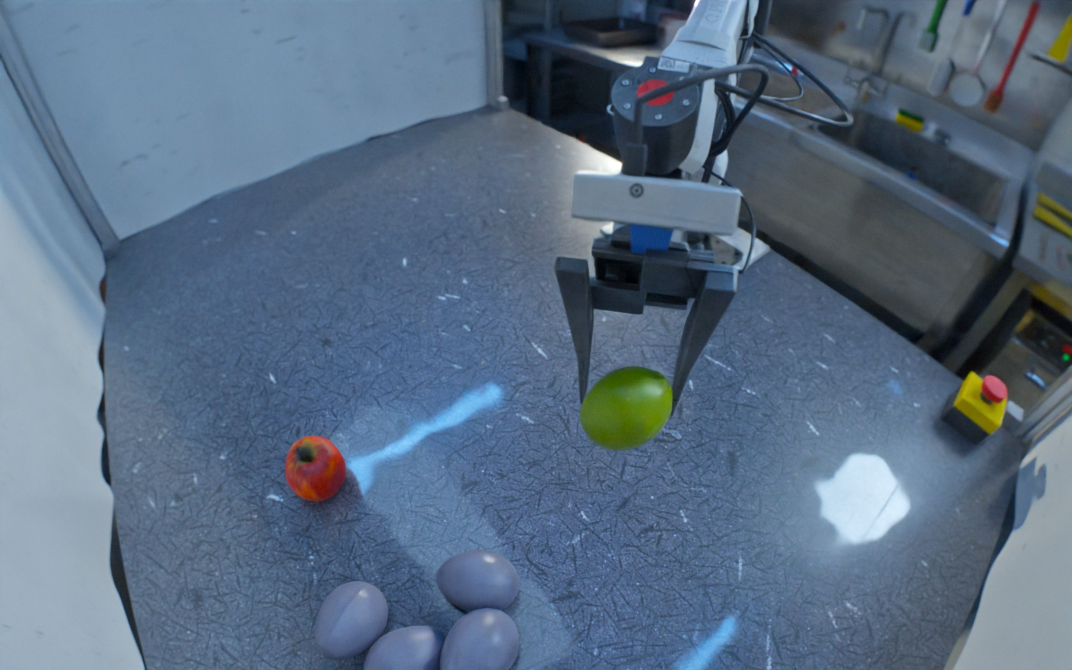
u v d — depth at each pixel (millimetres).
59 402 420
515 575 389
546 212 867
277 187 943
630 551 445
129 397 542
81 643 260
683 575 427
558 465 514
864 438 534
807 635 375
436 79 1127
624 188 248
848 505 471
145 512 432
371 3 902
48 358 437
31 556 267
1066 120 979
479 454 521
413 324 660
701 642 379
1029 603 296
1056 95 970
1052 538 322
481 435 538
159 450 490
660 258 293
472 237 807
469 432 541
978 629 343
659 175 336
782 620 388
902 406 568
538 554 442
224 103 825
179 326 643
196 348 613
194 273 735
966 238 936
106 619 315
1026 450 1003
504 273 741
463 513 471
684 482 500
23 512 285
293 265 750
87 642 267
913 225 1040
